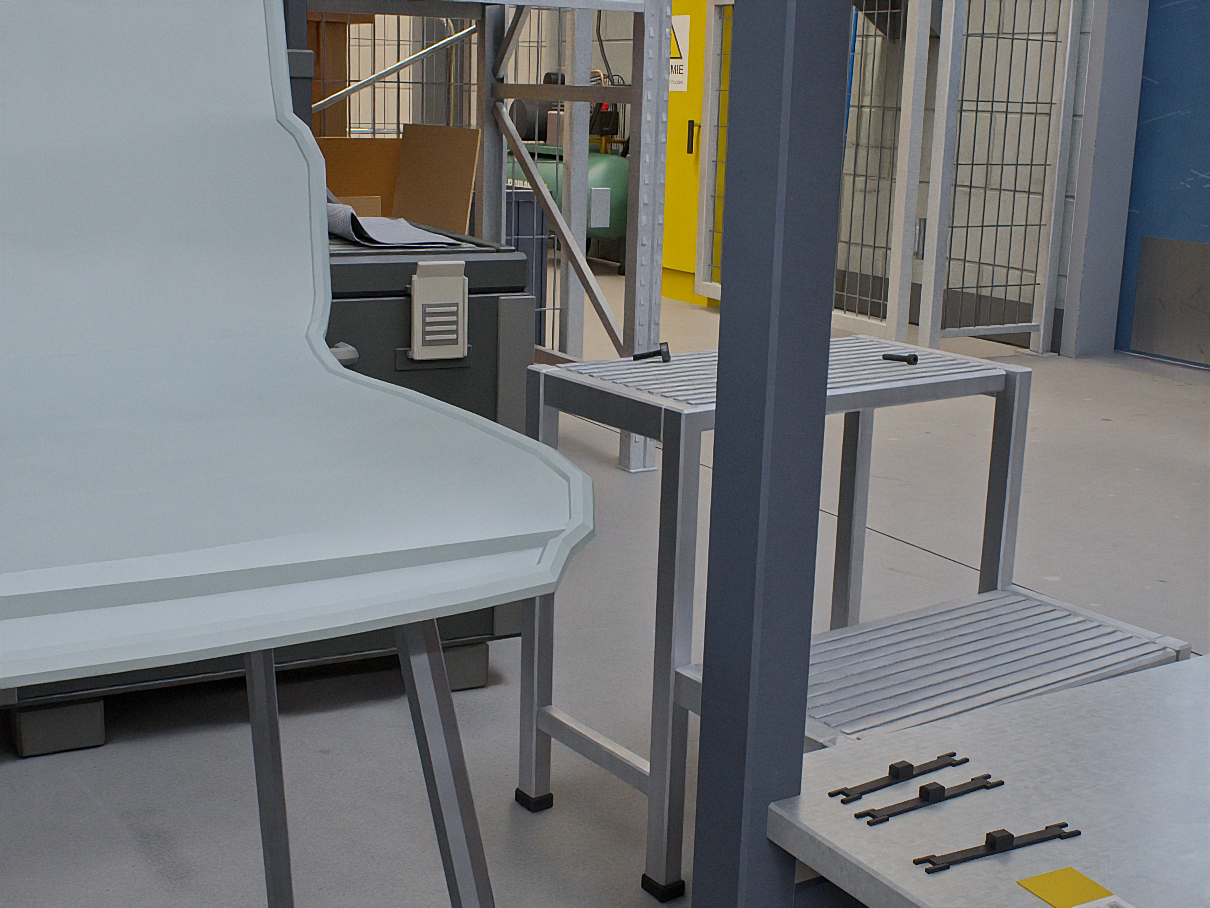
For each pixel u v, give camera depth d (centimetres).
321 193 95.0
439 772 65.1
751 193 78.9
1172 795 87.6
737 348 81.2
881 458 277.9
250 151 93.9
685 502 116.3
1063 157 387.1
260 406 82.3
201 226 93.6
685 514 116.6
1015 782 88.7
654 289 256.7
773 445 80.0
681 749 121.3
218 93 93.2
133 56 91.9
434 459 66.2
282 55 93.7
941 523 236.6
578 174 316.6
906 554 219.9
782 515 81.4
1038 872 78.4
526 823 136.1
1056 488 260.3
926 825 83.1
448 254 153.3
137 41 91.9
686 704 118.2
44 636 52.5
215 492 62.9
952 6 358.7
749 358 80.4
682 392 121.3
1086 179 384.4
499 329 156.6
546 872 127.7
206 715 156.8
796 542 82.3
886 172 446.4
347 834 133.0
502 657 175.5
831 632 128.2
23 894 121.3
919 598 200.7
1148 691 103.1
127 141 91.9
